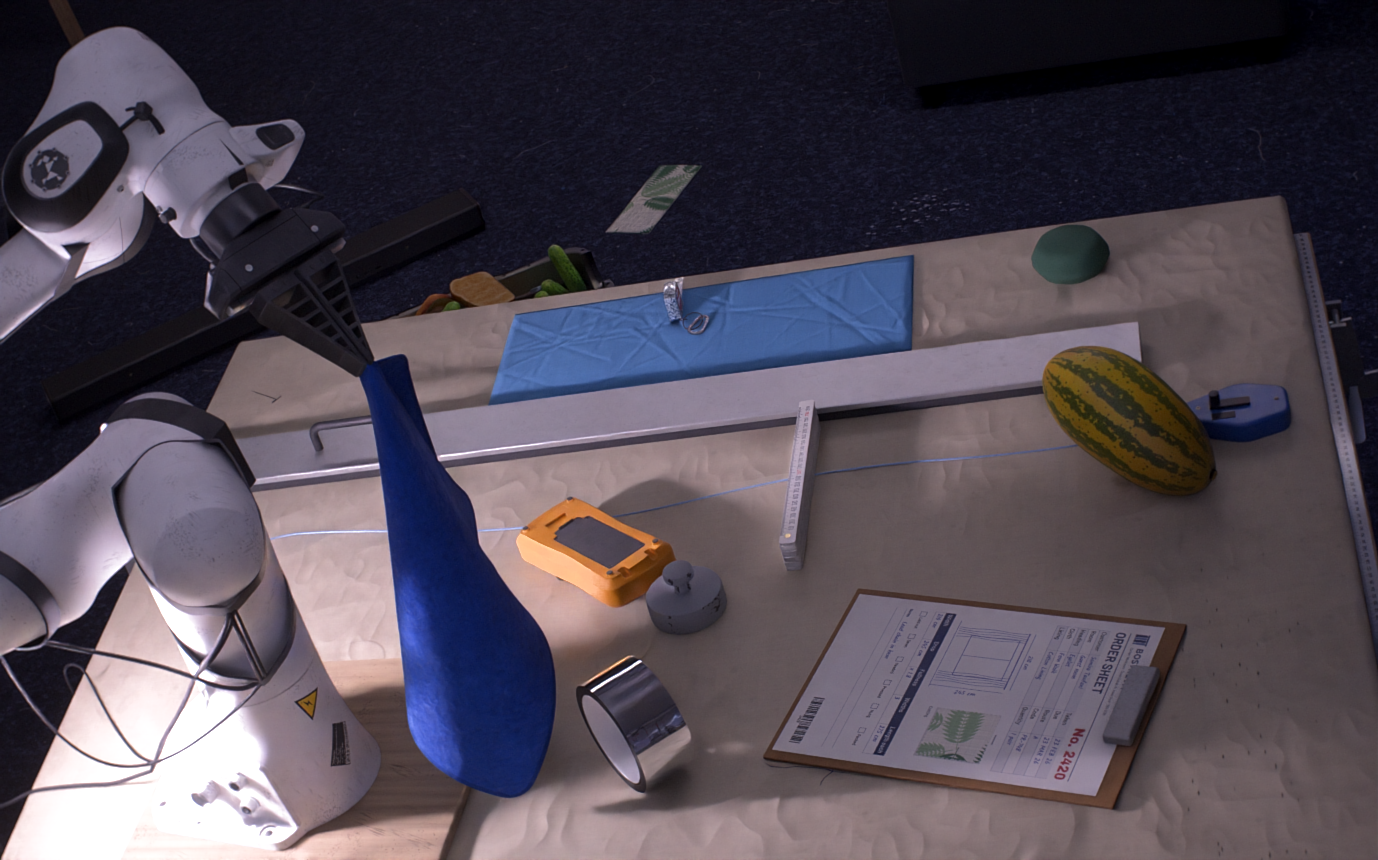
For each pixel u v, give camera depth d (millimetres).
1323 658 1896
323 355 1755
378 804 2004
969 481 2213
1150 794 1818
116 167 1729
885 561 2143
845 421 2345
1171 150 4284
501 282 4056
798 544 2157
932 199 4334
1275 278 2376
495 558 2290
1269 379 2234
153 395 1922
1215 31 4441
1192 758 1839
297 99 5432
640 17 5346
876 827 1862
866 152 4546
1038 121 4493
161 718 2198
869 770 1910
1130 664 1939
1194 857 1751
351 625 2253
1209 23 4432
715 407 2381
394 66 5452
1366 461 3397
